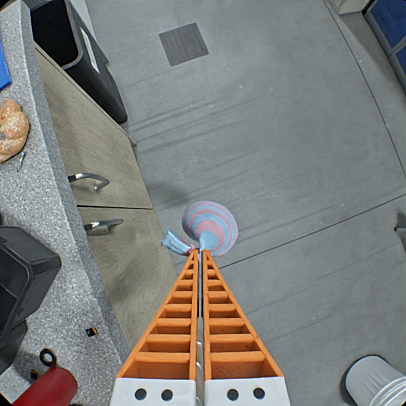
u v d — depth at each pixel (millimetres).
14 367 302
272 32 1265
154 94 1248
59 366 302
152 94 1248
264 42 1262
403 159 1234
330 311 1198
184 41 1260
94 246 440
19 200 313
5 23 326
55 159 333
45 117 340
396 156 1234
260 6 1273
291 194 1225
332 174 1230
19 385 300
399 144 1238
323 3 1276
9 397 298
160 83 1251
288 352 1189
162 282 787
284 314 1198
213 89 1249
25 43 332
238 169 1231
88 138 599
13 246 253
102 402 300
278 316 1198
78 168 487
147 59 1257
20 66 322
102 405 300
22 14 335
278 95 1248
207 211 295
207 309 120
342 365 1184
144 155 1234
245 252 1212
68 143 478
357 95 1249
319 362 1186
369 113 1245
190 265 156
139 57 1258
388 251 1212
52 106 456
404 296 1200
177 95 1248
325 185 1227
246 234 1216
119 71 1254
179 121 1242
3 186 313
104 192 582
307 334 1193
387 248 1212
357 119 1243
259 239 1215
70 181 413
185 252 170
